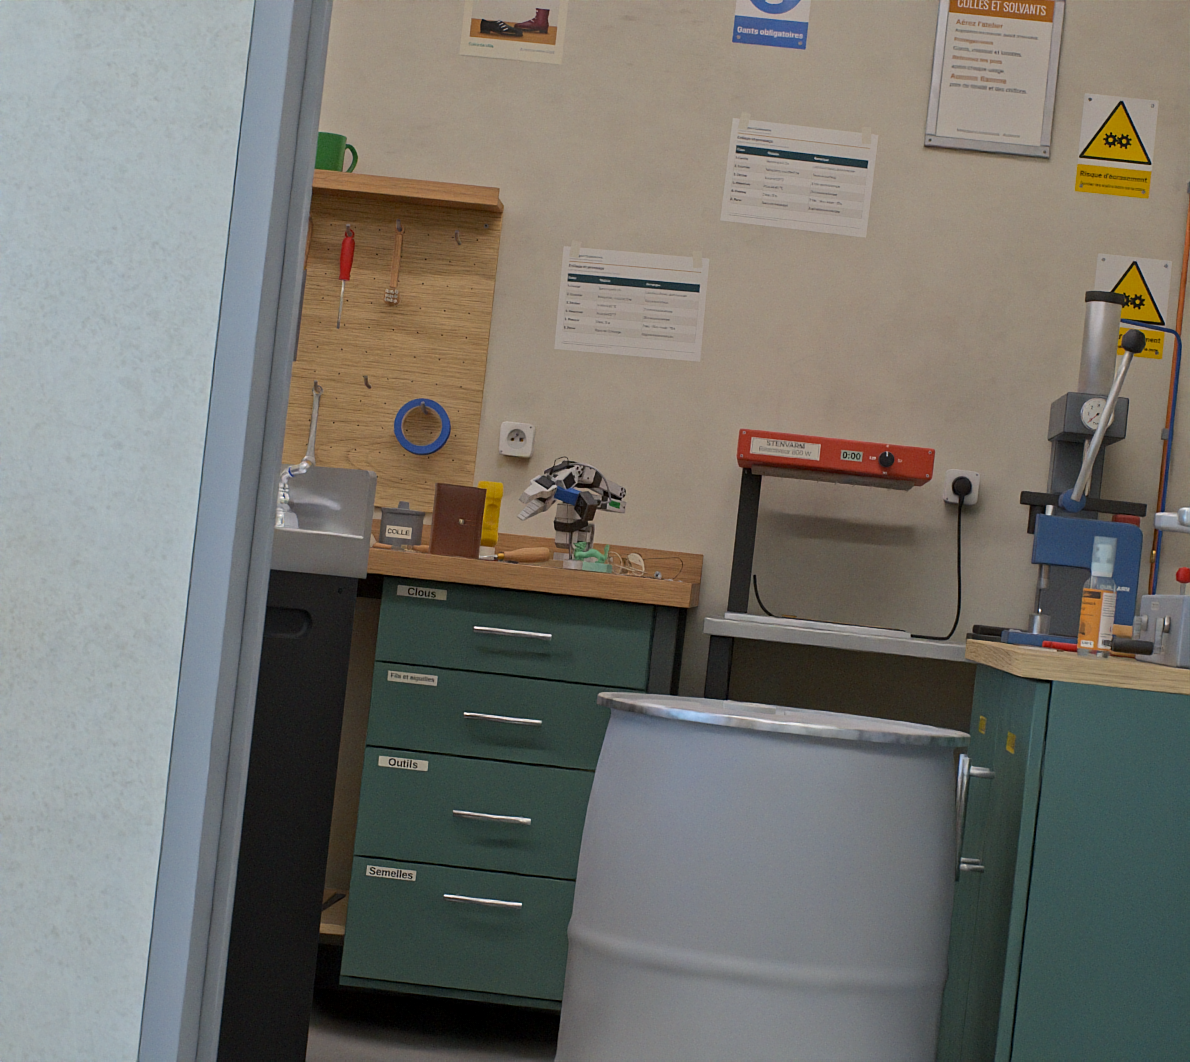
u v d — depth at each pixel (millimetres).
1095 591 3586
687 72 6002
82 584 2258
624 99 6008
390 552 5311
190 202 2259
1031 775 3557
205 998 2325
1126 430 5940
